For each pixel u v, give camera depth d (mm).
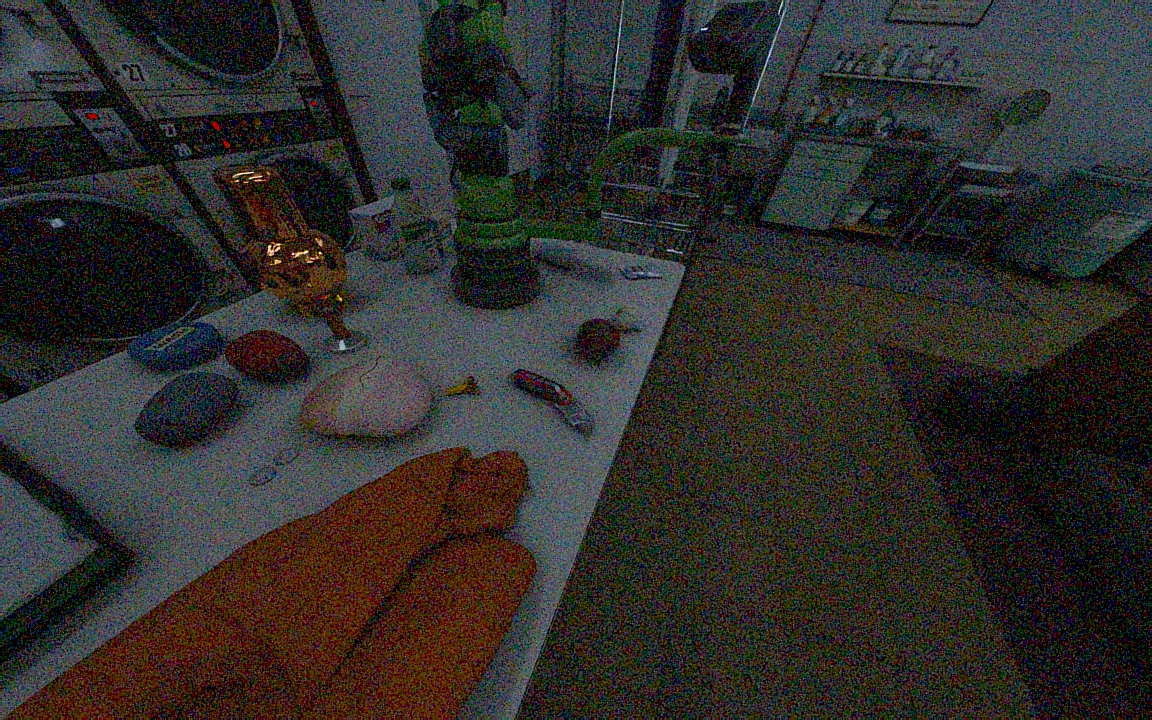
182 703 239
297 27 1598
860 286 2744
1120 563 1081
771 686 906
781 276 2793
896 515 1291
